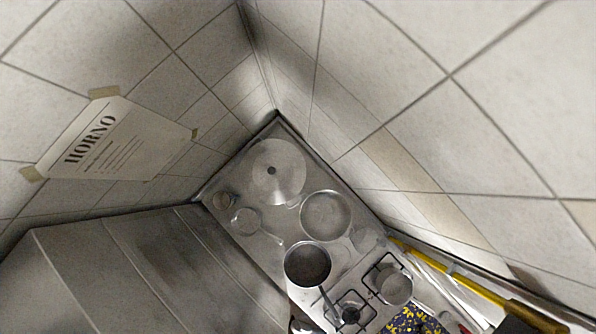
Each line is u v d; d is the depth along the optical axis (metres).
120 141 0.364
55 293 0.287
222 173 0.936
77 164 0.318
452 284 0.645
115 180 0.433
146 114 0.369
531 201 0.163
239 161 0.993
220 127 0.645
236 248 0.947
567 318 0.216
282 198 0.805
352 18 0.184
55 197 0.326
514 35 0.096
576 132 0.100
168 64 0.326
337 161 0.723
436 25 0.128
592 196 0.113
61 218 0.372
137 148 0.417
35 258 0.293
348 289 0.932
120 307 0.341
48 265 0.292
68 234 0.355
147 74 0.310
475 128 0.164
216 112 0.562
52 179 0.297
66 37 0.189
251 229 0.967
